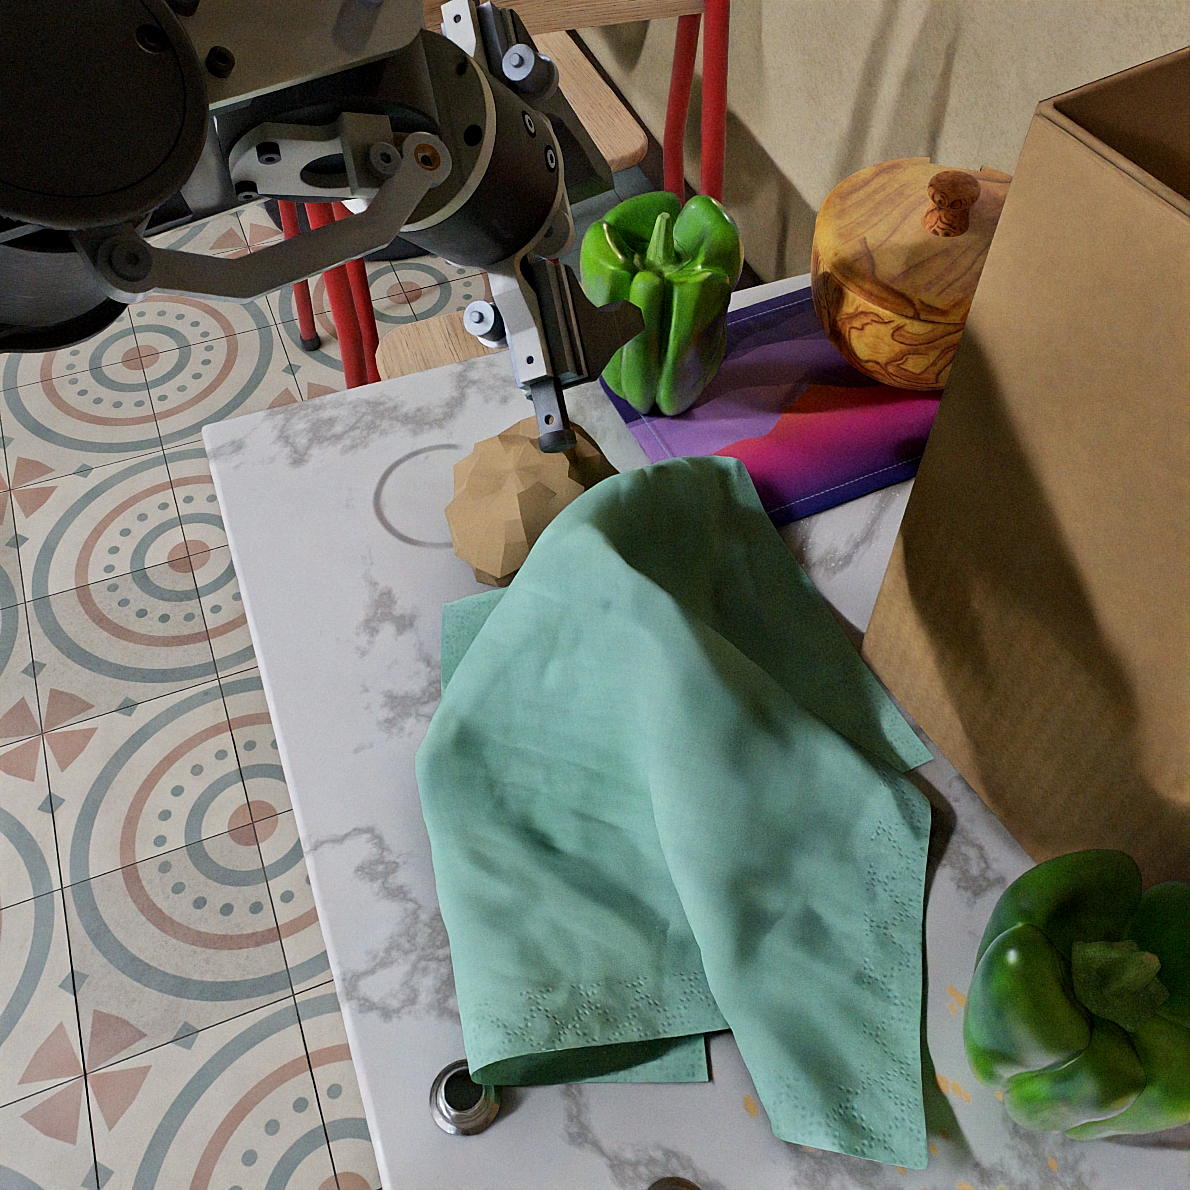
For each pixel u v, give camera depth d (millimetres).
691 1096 409
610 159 1233
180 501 1554
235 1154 1081
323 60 267
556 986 410
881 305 542
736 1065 415
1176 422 305
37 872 1245
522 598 478
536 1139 401
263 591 540
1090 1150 399
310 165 306
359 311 1212
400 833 468
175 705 1366
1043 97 1050
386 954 439
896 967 433
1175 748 356
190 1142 1087
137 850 1259
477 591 539
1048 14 1015
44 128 229
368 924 445
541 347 393
